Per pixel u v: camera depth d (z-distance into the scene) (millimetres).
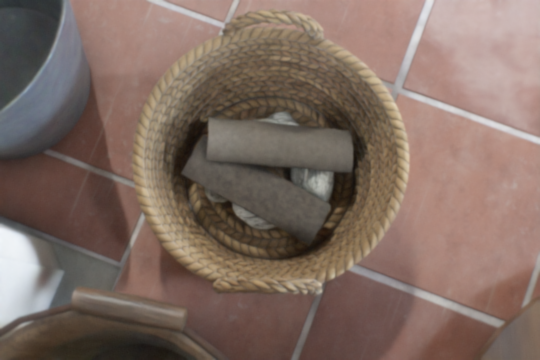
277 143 891
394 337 924
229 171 887
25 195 957
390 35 1001
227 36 854
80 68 883
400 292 935
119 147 969
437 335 925
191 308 930
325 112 966
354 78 870
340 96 915
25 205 954
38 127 846
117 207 954
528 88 988
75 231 948
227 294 934
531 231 951
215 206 941
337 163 904
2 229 769
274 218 892
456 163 967
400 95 985
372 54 996
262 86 961
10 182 960
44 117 832
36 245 868
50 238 948
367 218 873
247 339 923
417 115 980
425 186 961
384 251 945
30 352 679
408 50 999
